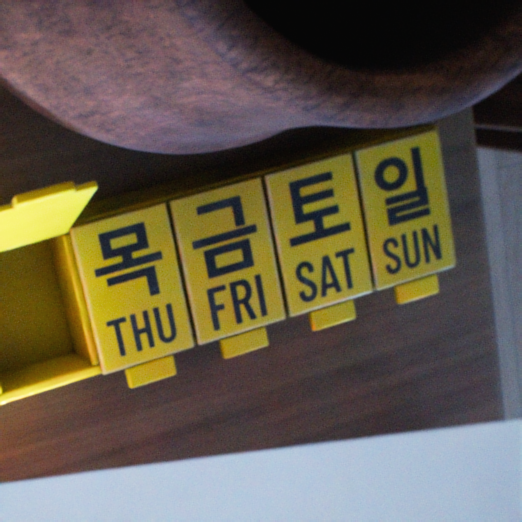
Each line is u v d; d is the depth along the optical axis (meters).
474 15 0.233
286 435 0.423
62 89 0.274
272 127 0.252
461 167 0.420
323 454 0.070
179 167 0.388
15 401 0.389
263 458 0.071
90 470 0.403
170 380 0.404
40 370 0.376
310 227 0.378
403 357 0.431
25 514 0.072
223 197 0.366
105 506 0.071
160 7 0.200
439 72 0.215
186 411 0.409
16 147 0.370
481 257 0.431
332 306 0.387
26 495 0.074
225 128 0.260
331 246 0.381
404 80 0.212
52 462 0.398
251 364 0.412
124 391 0.400
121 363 0.369
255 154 0.395
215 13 0.195
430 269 0.395
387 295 0.423
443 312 0.432
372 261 0.388
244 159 0.394
